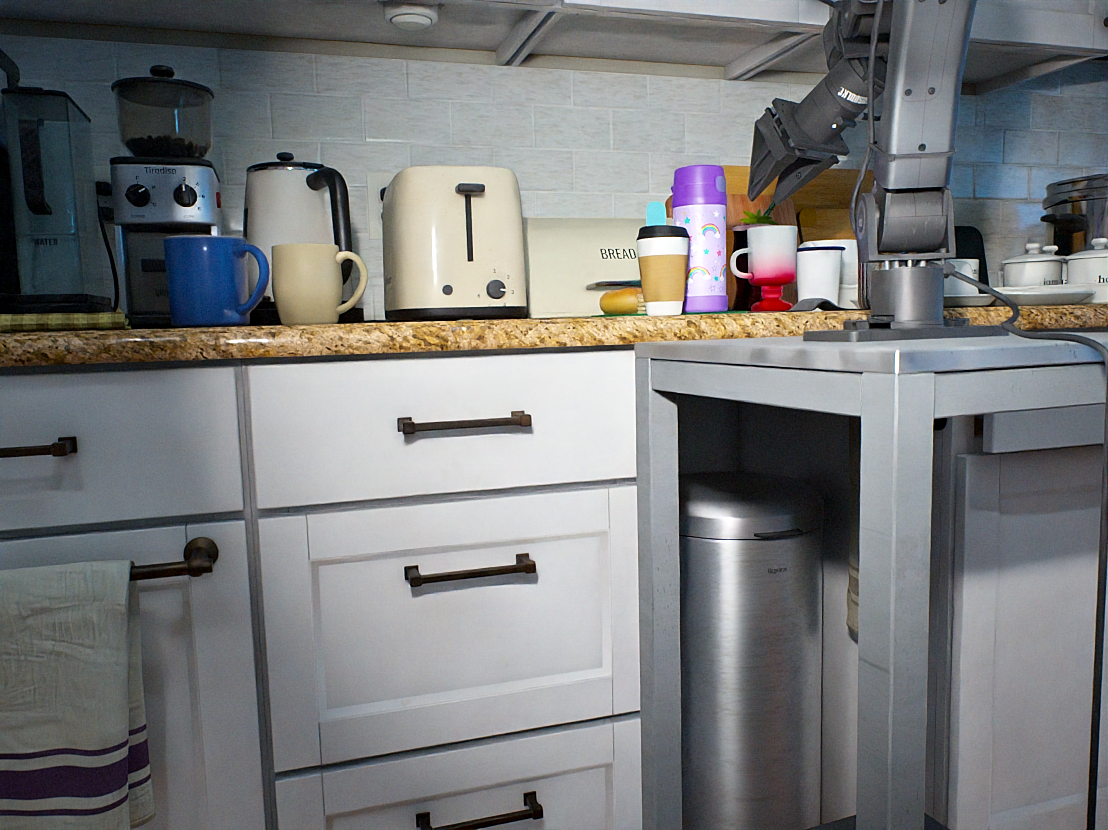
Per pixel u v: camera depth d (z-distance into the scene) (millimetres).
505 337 945
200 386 873
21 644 778
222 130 1424
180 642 899
